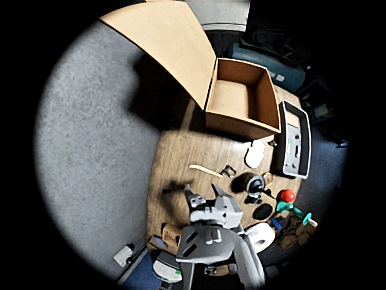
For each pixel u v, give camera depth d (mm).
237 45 389
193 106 279
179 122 285
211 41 555
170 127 292
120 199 159
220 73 227
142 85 159
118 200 151
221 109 248
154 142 299
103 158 113
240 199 198
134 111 172
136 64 108
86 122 66
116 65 71
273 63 323
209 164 242
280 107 163
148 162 287
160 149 292
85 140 70
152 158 309
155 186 281
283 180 157
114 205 134
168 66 64
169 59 61
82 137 63
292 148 154
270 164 185
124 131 160
